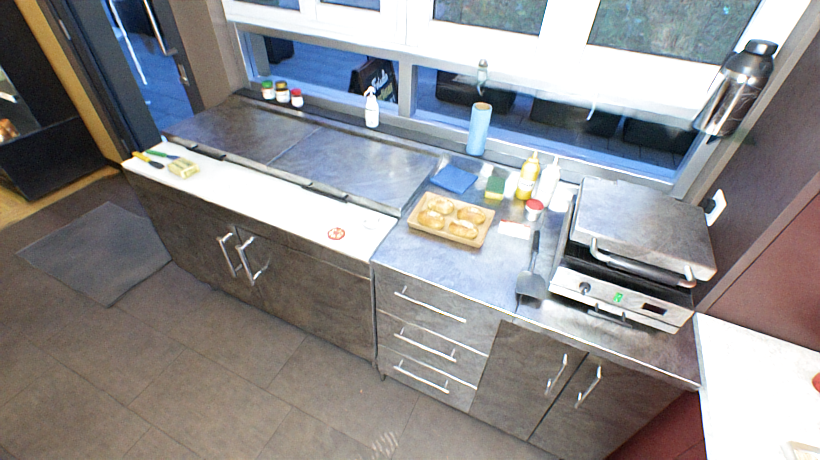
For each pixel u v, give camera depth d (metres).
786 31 0.992
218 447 1.547
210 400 1.689
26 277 2.166
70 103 2.681
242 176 1.484
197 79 1.977
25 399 1.654
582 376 1.105
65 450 1.512
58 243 2.375
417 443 1.592
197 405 1.670
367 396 1.733
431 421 1.662
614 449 1.264
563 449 1.410
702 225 0.995
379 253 1.194
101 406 1.648
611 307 1.019
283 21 1.641
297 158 1.514
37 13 2.236
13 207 2.626
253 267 1.559
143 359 1.822
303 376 1.793
